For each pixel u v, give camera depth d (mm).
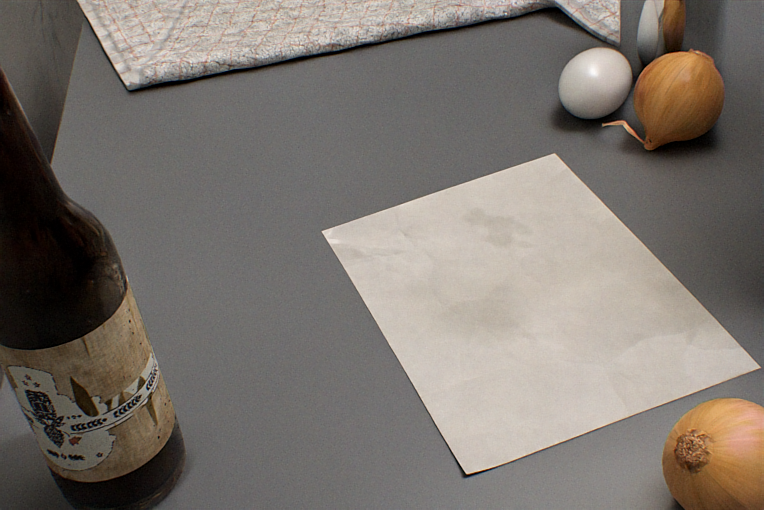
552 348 579
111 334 478
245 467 546
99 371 480
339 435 554
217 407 580
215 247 686
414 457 537
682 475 464
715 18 727
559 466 521
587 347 577
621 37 758
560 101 728
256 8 911
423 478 526
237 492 535
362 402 569
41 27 1406
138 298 658
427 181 709
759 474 451
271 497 530
